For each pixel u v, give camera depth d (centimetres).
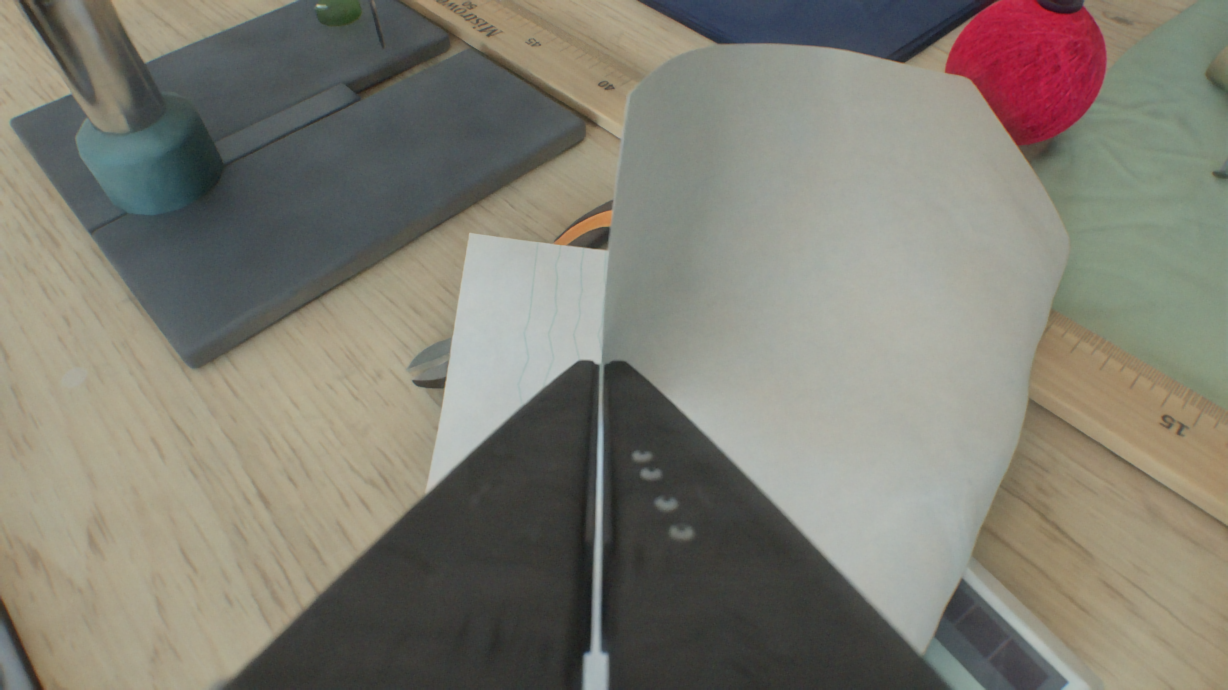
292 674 7.4
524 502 11.0
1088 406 23.3
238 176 29.6
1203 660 19.4
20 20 39.0
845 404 18.4
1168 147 32.4
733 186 20.0
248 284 26.1
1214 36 38.0
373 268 27.9
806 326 19.9
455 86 33.4
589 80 34.1
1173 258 28.2
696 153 18.7
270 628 19.9
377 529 21.6
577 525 10.6
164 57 34.9
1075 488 22.4
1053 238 25.7
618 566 9.7
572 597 9.0
